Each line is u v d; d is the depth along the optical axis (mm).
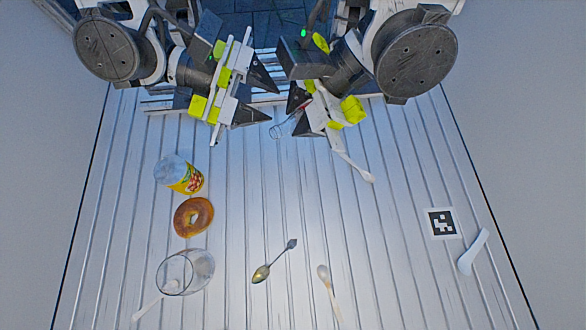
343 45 250
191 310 477
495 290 485
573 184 383
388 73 183
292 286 491
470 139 587
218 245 522
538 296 455
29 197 451
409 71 180
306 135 325
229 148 609
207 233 540
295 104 361
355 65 251
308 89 288
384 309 474
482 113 545
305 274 499
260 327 465
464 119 601
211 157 613
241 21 1799
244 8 1850
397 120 634
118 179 581
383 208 548
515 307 473
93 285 496
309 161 593
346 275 498
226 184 578
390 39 167
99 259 514
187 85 314
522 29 441
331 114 267
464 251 512
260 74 343
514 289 485
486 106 533
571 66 372
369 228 532
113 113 651
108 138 623
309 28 207
